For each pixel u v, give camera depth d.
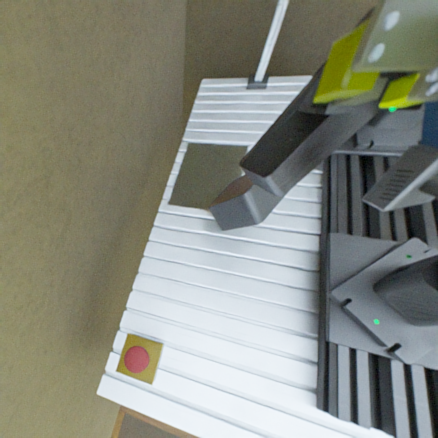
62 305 0.305
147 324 0.359
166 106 0.547
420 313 0.236
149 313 0.367
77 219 0.288
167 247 0.409
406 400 0.242
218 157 0.474
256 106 0.516
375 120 0.361
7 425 0.253
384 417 0.244
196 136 0.512
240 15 0.492
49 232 0.241
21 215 0.199
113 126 0.319
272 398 0.291
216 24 0.516
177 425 0.298
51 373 0.321
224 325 0.338
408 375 0.248
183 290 0.371
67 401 0.403
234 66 0.580
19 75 0.165
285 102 0.506
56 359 0.326
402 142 0.346
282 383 0.296
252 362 0.311
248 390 0.299
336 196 0.348
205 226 0.412
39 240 0.229
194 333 0.341
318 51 0.508
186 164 0.482
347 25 0.460
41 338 0.276
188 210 0.434
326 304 0.309
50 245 0.248
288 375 0.298
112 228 0.408
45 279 0.255
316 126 0.164
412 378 0.244
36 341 0.267
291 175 0.192
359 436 0.270
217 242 0.395
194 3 0.495
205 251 0.402
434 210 0.316
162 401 0.312
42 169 0.210
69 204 0.264
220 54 0.566
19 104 0.171
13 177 0.182
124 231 0.475
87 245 0.331
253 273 0.361
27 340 0.250
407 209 0.342
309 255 0.357
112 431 0.955
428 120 0.122
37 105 0.187
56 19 0.184
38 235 0.226
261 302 0.353
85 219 0.308
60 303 0.298
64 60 0.203
